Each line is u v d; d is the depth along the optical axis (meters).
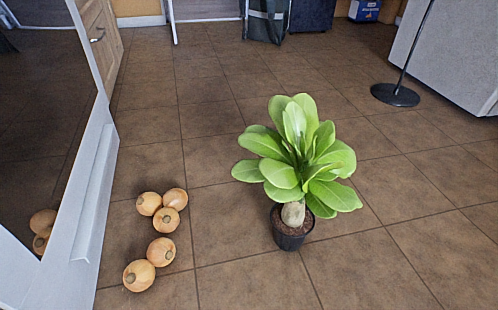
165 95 1.520
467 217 0.937
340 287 0.747
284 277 0.765
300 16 2.282
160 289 0.730
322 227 0.892
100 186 0.717
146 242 0.835
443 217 0.934
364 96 1.570
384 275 0.775
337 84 1.677
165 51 2.016
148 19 2.445
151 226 0.878
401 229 0.894
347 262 0.803
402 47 1.745
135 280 0.678
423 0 1.549
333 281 0.759
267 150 0.622
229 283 0.748
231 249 0.823
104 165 0.775
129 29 2.401
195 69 1.790
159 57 1.927
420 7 1.572
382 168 1.113
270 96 1.544
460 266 0.801
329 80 1.716
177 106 1.436
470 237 0.877
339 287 0.747
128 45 2.098
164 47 2.078
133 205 0.940
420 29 1.347
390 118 1.400
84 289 0.611
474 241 0.867
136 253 0.807
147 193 0.884
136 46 2.083
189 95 1.528
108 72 1.309
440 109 1.486
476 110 1.354
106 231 0.860
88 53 0.846
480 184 1.059
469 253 0.834
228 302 0.711
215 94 1.545
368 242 0.855
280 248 0.829
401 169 1.112
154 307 0.695
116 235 0.850
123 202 0.948
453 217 0.935
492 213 0.954
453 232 0.889
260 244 0.839
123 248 0.817
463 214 0.946
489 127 1.364
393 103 1.500
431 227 0.902
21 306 0.411
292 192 0.503
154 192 0.904
